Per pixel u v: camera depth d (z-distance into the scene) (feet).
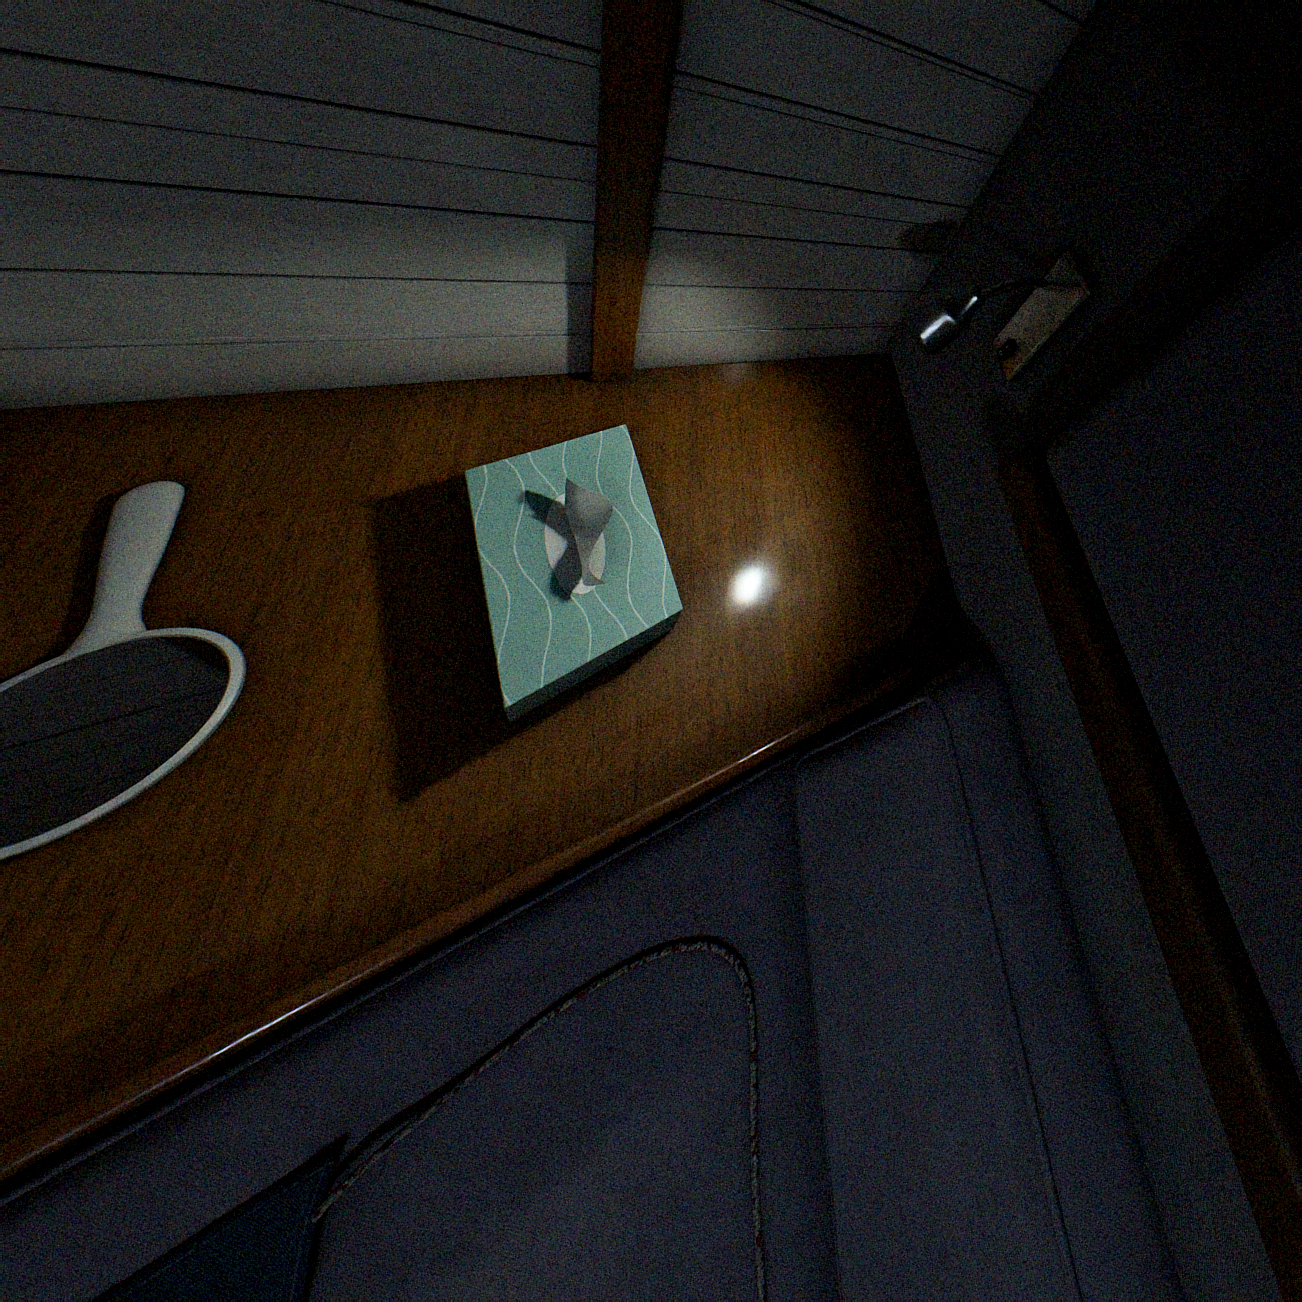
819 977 1.809
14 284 1.089
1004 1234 1.162
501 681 1.259
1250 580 1.001
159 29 0.908
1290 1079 0.928
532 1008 1.575
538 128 1.278
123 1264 1.142
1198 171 1.327
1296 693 0.922
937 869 1.485
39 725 1.028
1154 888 1.085
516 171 1.333
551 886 1.740
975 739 1.602
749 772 2.195
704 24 1.256
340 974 0.996
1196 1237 1.144
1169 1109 1.214
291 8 0.954
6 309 1.115
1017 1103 1.212
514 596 1.362
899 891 1.567
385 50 1.052
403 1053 1.436
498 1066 1.493
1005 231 1.982
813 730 1.595
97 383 1.302
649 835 1.911
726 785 2.135
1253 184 1.207
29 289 1.106
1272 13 1.199
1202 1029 0.984
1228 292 1.098
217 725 1.131
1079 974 1.393
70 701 1.059
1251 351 1.033
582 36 1.172
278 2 0.942
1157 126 1.440
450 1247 1.316
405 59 1.075
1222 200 1.267
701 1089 1.635
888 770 1.714
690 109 1.397
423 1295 1.268
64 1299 1.100
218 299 1.271
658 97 1.281
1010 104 1.856
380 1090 1.391
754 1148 1.608
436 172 1.258
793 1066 1.749
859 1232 1.487
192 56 0.948
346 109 1.099
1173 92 1.405
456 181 1.292
